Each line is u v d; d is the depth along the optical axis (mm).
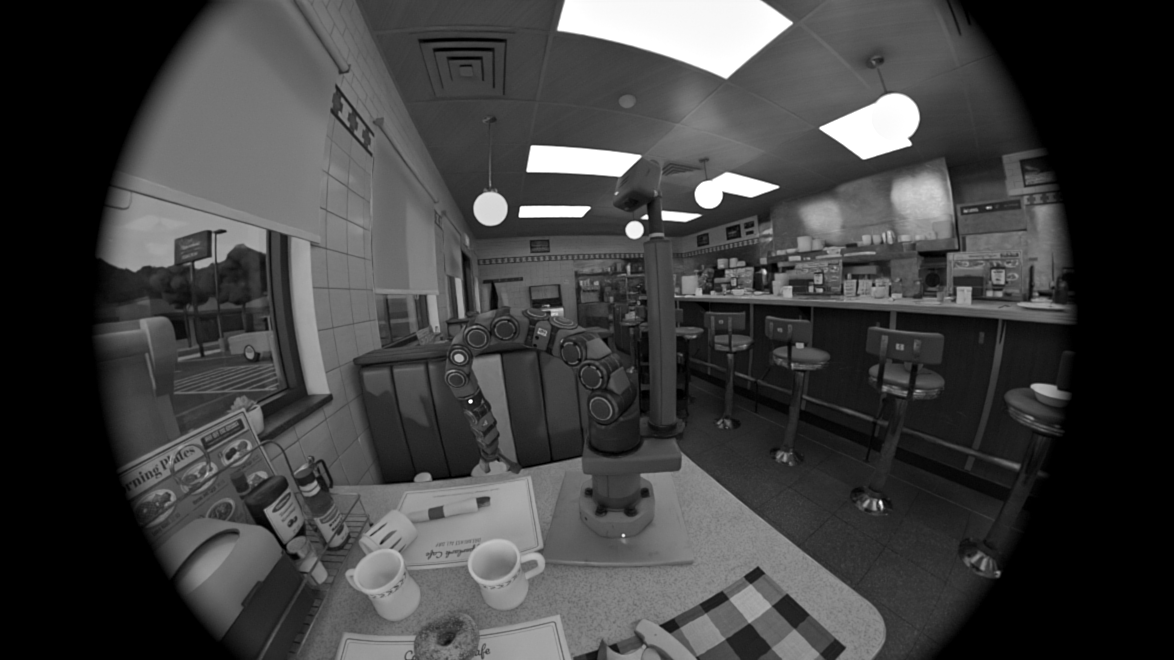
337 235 824
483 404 558
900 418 791
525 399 1071
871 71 917
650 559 361
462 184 2917
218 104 225
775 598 243
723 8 820
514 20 920
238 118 288
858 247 2675
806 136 1897
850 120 1487
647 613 270
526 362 1071
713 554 356
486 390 1025
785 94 1397
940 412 826
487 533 442
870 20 592
